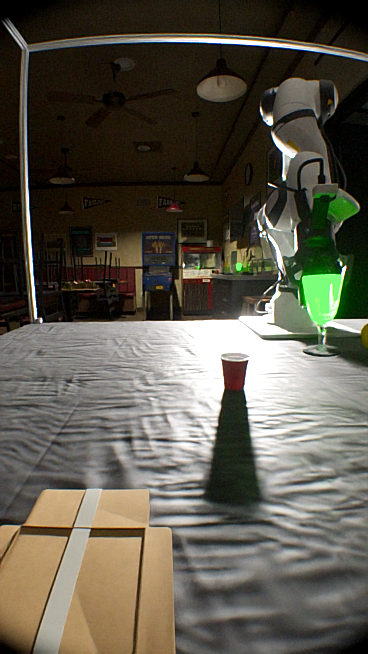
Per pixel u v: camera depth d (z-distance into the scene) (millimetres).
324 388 489
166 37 941
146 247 6707
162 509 242
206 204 6865
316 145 704
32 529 196
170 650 124
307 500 247
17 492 256
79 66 2608
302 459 305
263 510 238
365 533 207
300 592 167
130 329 998
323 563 186
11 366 615
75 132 4089
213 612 158
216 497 255
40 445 332
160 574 167
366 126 2123
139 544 188
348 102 1830
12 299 1785
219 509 241
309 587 169
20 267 1891
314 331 880
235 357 512
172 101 3356
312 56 2184
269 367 600
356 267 2334
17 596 147
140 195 6785
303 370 579
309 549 198
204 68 2718
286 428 367
